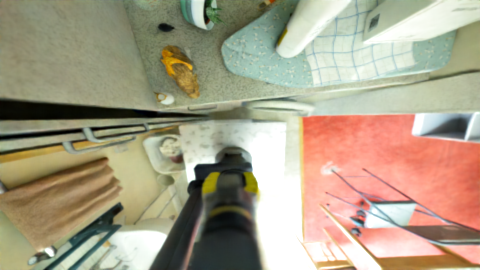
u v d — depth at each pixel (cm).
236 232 7.9
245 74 33.8
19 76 15.0
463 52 31.6
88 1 24.8
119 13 32.3
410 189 150.1
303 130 132.3
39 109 58.5
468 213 158.4
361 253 182.1
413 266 85.9
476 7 20.9
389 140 133.5
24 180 51.2
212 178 18.3
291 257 187.2
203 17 29.4
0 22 14.3
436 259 92.1
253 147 52.2
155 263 17.0
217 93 40.0
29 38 16.3
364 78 33.1
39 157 56.1
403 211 103.1
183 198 160.2
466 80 31.3
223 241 7.1
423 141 133.1
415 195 152.3
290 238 176.3
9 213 42.7
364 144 135.3
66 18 20.7
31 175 53.1
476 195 150.7
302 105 62.9
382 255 182.5
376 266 94.6
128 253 76.6
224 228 8.3
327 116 127.7
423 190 150.1
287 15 29.8
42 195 49.7
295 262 190.1
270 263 191.8
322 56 31.9
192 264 5.9
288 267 193.6
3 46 14.3
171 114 130.0
